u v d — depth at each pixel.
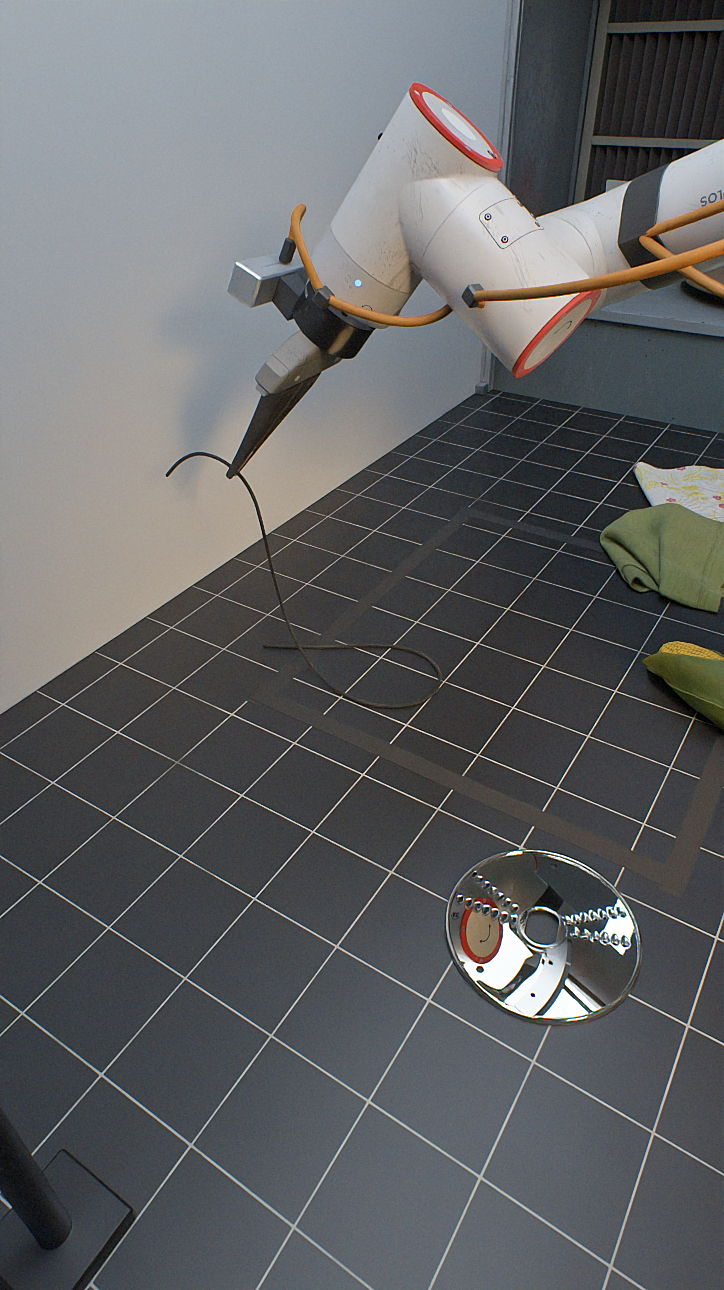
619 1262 0.444
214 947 0.597
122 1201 0.460
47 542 0.785
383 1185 0.474
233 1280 0.440
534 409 1.435
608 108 1.814
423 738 0.770
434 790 0.717
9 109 0.628
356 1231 0.456
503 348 0.562
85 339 0.749
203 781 0.729
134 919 0.617
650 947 0.592
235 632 0.911
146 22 0.703
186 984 0.574
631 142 1.802
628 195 0.570
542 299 0.534
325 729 0.781
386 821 0.689
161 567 0.933
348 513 1.134
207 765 0.745
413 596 0.965
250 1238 0.454
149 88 0.724
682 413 1.535
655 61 1.711
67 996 0.568
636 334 1.505
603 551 1.041
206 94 0.778
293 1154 0.487
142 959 0.590
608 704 0.805
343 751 0.757
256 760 0.749
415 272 0.594
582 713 0.795
